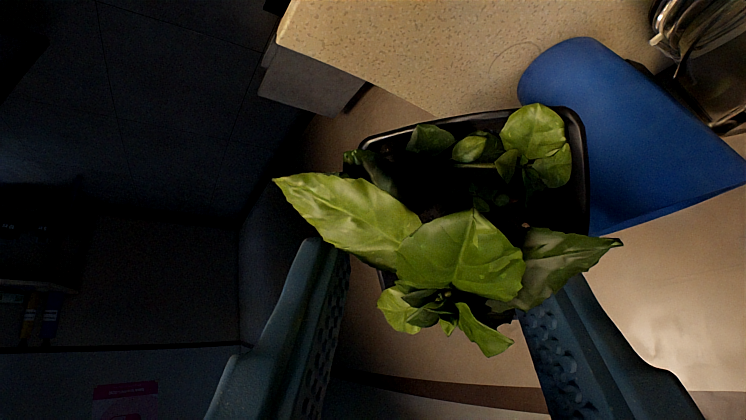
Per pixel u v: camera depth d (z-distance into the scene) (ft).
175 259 6.159
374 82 0.738
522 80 0.729
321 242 0.205
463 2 0.512
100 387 4.004
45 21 1.840
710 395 0.501
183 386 4.951
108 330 4.561
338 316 0.191
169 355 5.092
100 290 4.787
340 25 0.553
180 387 4.905
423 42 0.617
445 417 1.316
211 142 4.306
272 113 3.953
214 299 6.329
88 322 4.383
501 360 1.140
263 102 3.704
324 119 3.402
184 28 2.389
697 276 0.593
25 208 4.366
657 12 0.469
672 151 0.391
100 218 5.367
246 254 6.284
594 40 0.571
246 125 4.094
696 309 0.579
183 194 5.800
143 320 5.093
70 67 2.365
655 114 0.428
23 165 3.632
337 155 2.953
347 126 2.859
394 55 0.652
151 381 4.621
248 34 2.650
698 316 0.571
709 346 0.532
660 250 0.695
